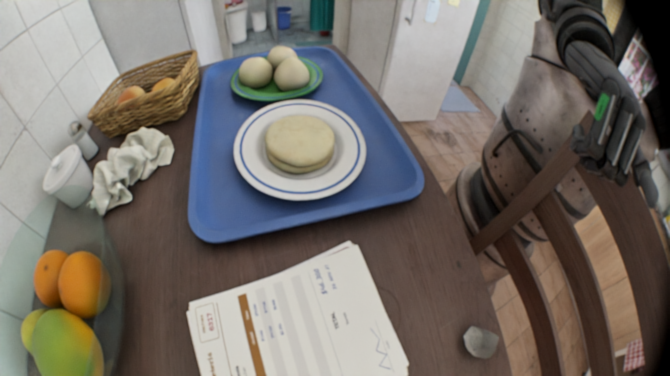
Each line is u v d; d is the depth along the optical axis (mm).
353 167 275
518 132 308
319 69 401
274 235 261
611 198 88
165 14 474
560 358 166
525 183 331
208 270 245
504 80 1357
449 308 206
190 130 363
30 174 246
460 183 605
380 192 276
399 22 845
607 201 96
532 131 278
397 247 245
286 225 238
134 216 286
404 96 1249
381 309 212
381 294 222
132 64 559
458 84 1866
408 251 242
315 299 221
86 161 365
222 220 268
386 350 192
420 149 1354
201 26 692
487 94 1642
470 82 1816
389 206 271
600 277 473
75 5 287
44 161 283
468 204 560
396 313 211
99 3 354
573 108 165
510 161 362
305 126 301
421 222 258
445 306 208
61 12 246
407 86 1186
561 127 204
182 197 294
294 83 358
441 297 213
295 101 346
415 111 1362
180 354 202
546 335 206
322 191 259
